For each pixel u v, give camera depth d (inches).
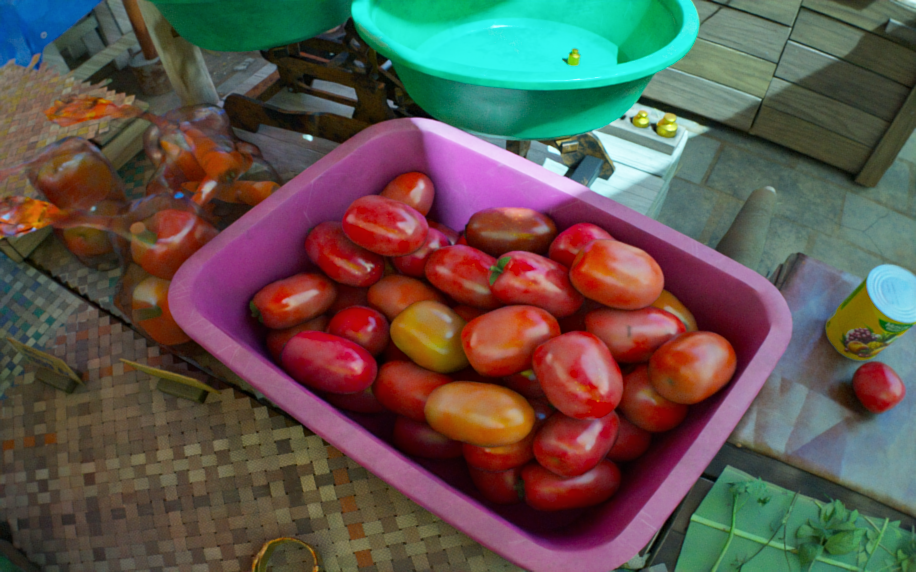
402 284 20.11
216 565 19.69
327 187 20.75
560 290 17.36
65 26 63.54
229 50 26.00
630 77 19.11
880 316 21.39
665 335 16.99
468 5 26.85
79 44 91.22
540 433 16.18
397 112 31.64
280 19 24.29
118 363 24.35
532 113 21.27
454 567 19.75
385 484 21.51
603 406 15.01
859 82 58.78
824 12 53.97
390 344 20.64
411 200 21.93
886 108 59.42
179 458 22.03
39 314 25.80
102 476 21.50
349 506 21.04
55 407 23.16
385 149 21.78
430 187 22.32
